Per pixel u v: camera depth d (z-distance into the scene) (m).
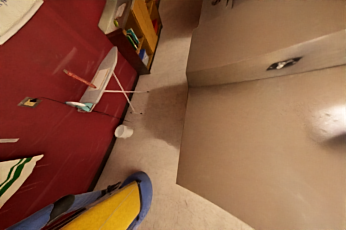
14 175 1.024
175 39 2.424
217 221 1.003
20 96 1.098
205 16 0.818
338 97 0.385
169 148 1.431
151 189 1.294
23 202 1.210
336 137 0.354
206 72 0.478
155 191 1.298
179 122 1.526
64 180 1.398
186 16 2.539
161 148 1.484
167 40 2.557
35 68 1.157
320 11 0.367
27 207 1.237
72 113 1.362
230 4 0.743
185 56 2.057
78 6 1.476
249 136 0.411
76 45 1.408
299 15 0.385
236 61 0.407
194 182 0.425
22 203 1.207
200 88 0.591
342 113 0.369
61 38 1.309
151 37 2.314
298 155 0.358
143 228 1.226
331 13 0.354
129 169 1.578
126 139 1.853
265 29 0.411
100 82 1.270
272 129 0.397
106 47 1.734
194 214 1.075
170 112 1.672
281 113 0.407
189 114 0.554
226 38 0.472
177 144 1.404
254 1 0.481
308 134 0.369
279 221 0.332
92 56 1.548
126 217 0.960
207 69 0.460
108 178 1.678
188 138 0.504
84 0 1.540
